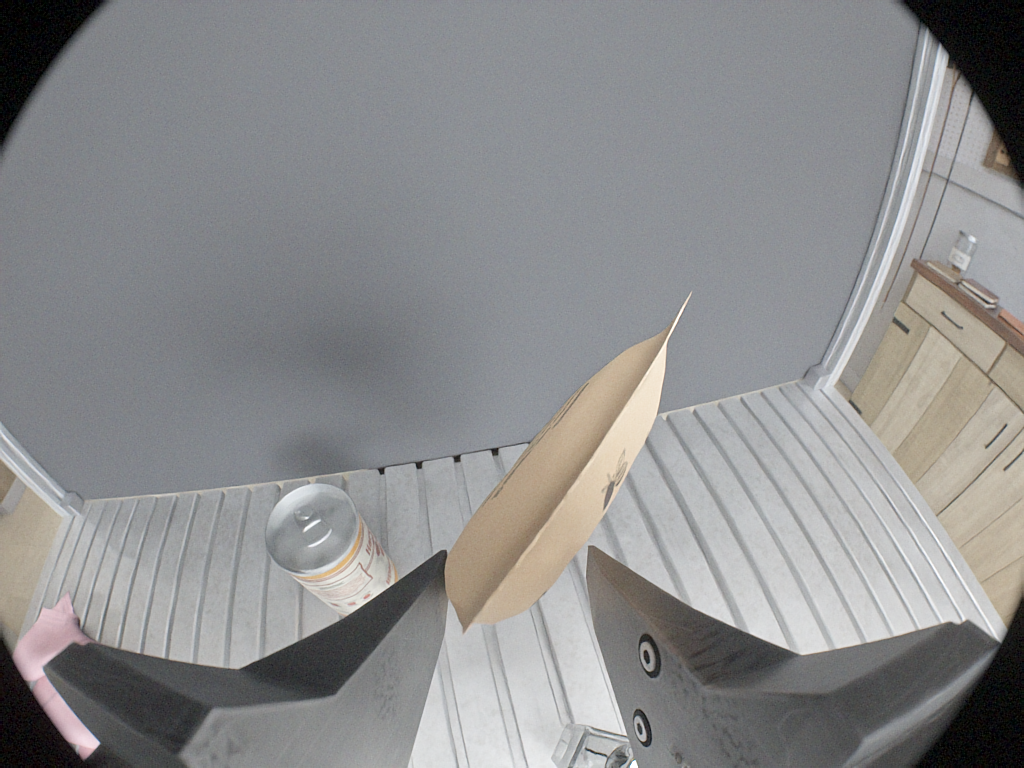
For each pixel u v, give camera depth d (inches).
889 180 10.35
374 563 10.13
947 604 7.48
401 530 13.69
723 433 16.36
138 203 6.73
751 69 7.52
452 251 10.50
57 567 9.92
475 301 11.74
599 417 2.98
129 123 5.22
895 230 11.10
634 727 2.05
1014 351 17.90
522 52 7.07
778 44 6.81
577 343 13.66
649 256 11.79
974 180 22.04
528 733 8.27
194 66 5.08
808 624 9.27
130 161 5.89
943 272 27.04
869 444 14.76
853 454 14.71
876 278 13.03
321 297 10.46
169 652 9.02
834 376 17.88
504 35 6.70
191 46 4.69
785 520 12.62
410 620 2.46
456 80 7.35
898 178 9.91
